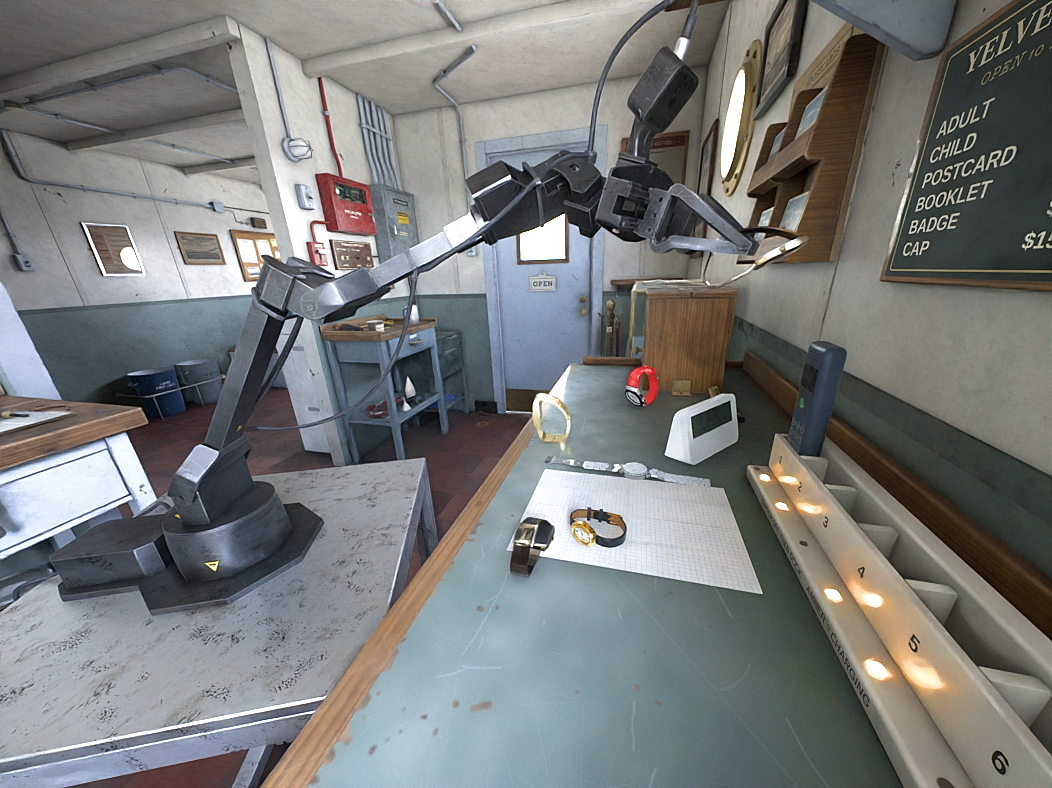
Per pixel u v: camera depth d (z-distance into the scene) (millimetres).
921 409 395
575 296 2748
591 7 1535
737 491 462
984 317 330
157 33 1667
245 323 413
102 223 3121
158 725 330
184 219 3676
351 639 402
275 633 412
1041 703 184
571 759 214
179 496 448
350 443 2376
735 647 274
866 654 248
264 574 483
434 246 399
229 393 439
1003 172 306
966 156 342
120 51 1746
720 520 410
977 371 333
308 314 389
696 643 278
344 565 506
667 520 413
